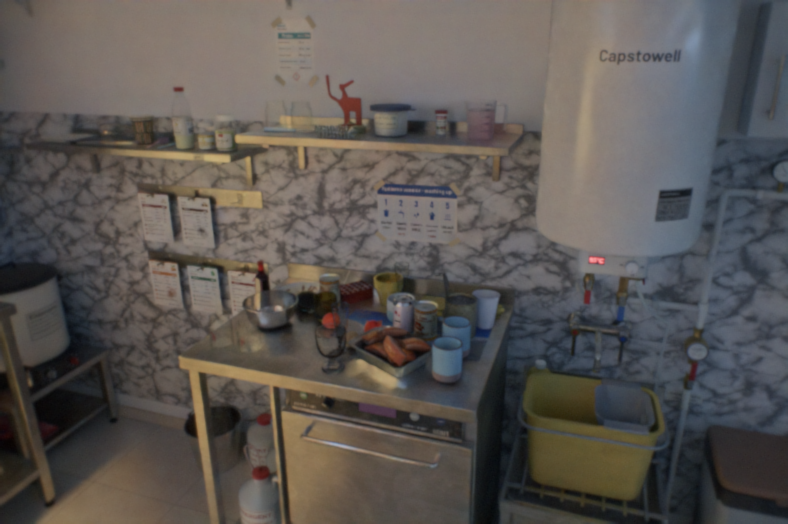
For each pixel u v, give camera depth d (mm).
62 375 2592
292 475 1819
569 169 1477
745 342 1884
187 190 2384
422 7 1869
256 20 2062
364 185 2132
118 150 2128
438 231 2097
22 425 2252
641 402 1833
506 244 2033
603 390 1870
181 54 2200
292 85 2098
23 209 2727
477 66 1874
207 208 2347
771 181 1713
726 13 1301
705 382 1967
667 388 2016
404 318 1832
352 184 2147
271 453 2166
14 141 2607
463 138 1789
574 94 1419
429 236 2114
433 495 1666
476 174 1987
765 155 1696
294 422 1745
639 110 1344
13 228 2789
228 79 2172
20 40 2419
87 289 2763
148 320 2701
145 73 2278
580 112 1416
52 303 2528
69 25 2318
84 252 2691
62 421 2738
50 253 2764
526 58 1819
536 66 1817
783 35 1483
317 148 2145
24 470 2304
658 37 1287
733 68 1654
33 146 2252
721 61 1343
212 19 2114
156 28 2199
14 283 2403
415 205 2092
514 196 1969
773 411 1926
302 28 2016
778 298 1810
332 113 2084
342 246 2245
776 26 1481
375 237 2187
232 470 2592
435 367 1591
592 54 1360
